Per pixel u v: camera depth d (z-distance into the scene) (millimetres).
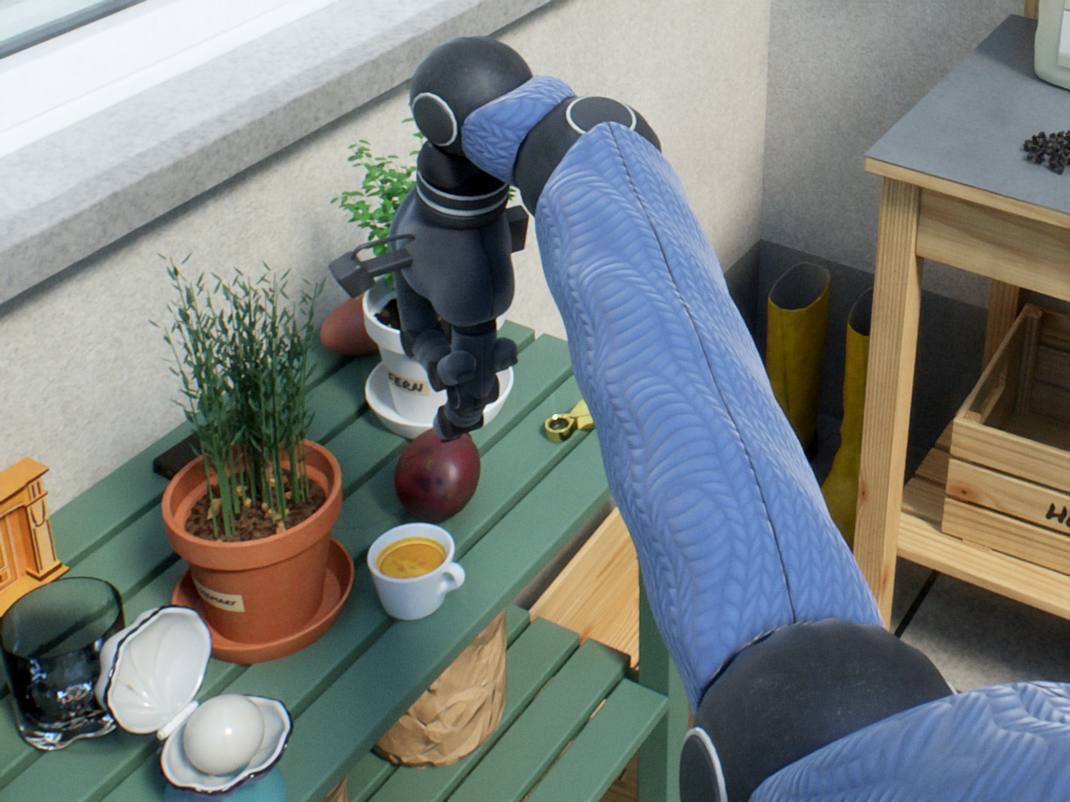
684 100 2230
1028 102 1944
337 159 1578
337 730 1149
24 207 1246
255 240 1497
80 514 1324
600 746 1586
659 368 783
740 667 647
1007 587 2024
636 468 751
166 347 1424
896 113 2393
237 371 1183
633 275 835
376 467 1413
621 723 1614
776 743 608
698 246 879
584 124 943
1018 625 2263
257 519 1199
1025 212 1731
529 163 947
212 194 1432
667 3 2120
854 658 636
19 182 1278
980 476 2038
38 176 1289
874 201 2467
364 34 1576
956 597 2303
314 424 1450
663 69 2153
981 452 2023
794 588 695
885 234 1844
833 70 2411
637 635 2174
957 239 1815
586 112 951
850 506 2378
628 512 746
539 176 940
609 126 941
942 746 494
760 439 751
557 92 973
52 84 1345
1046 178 1773
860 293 2540
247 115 1408
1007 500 2035
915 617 2261
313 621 1234
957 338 2493
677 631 688
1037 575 2045
